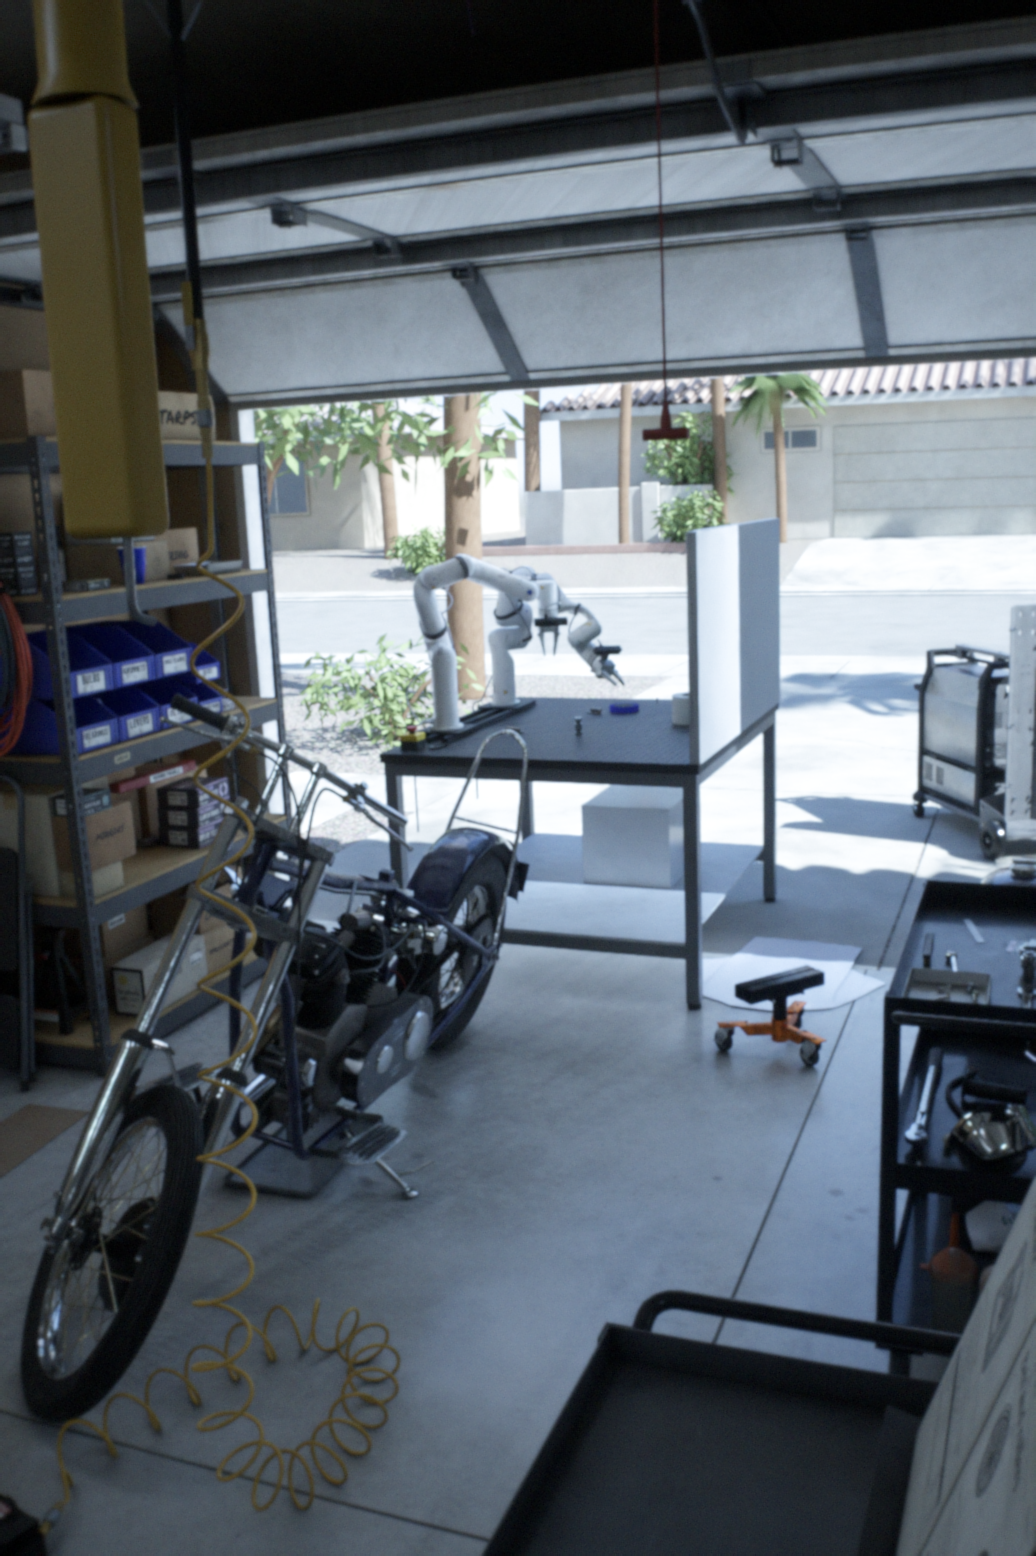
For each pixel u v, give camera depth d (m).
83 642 4.255
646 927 4.769
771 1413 1.334
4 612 3.956
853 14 2.957
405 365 4.792
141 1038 2.785
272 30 2.920
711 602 4.487
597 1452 1.290
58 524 4.876
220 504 5.332
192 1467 2.496
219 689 2.160
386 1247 3.232
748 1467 1.260
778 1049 4.276
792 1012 4.325
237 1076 2.885
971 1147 2.462
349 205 3.320
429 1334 2.884
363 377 4.896
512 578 5.005
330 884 3.384
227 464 4.750
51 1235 2.666
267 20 2.855
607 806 5.240
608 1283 3.047
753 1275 3.052
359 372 4.874
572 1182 3.506
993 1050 3.056
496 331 4.531
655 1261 3.127
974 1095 2.803
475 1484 2.429
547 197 3.328
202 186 2.944
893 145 2.909
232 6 2.760
